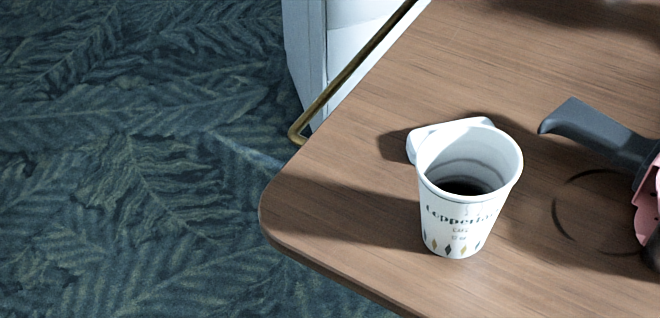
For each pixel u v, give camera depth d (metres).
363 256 0.822
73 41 2.505
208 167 2.126
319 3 1.615
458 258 0.799
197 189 2.094
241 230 1.998
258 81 2.256
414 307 0.781
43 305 1.997
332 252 0.832
